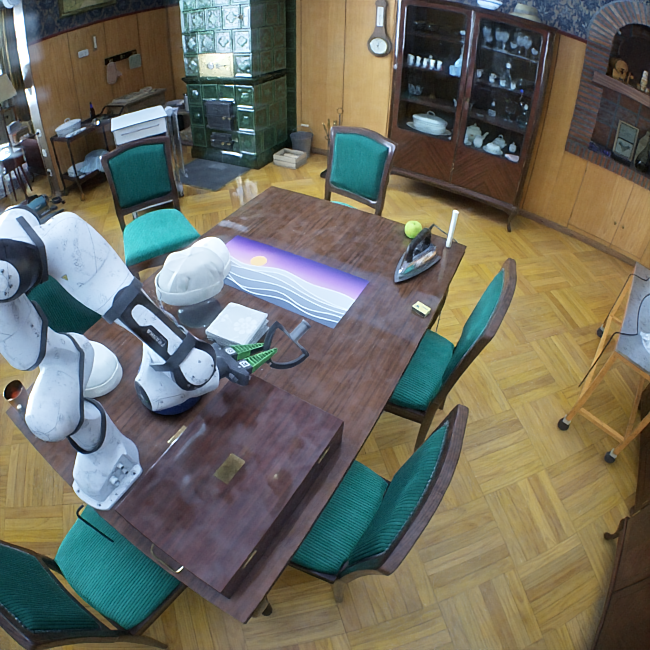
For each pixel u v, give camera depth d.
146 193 2.316
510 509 1.635
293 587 1.437
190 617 1.319
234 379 0.935
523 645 1.173
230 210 3.335
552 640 1.160
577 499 1.625
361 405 1.142
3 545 0.813
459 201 3.530
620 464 1.724
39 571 0.838
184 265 1.194
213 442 0.944
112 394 1.148
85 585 0.956
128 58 3.617
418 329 1.341
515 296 2.637
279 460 0.917
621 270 2.947
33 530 1.484
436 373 1.557
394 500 0.919
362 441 1.064
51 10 2.431
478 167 2.979
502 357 2.264
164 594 1.014
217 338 1.265
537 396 2.067
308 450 0.935
